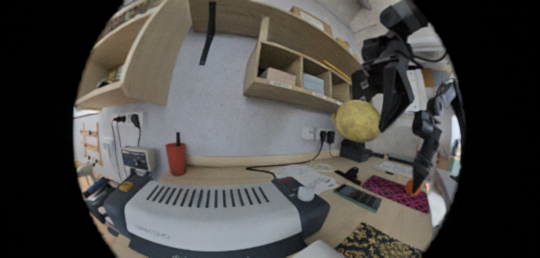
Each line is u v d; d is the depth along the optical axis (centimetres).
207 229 7.8
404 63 6.6
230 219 9.8
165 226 5.7
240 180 32.7
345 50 37.8
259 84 29.1
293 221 11.3
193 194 12.4
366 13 44.6
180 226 6.7
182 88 33.4
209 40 33.2
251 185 18.6
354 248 7.6
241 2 18.9
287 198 15.4
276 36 39.2
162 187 11.1
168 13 9.7
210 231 7.8
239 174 36.8
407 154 44.6
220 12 22.1
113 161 16.7
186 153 36.9
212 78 37.7
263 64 40.7
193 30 29.2
